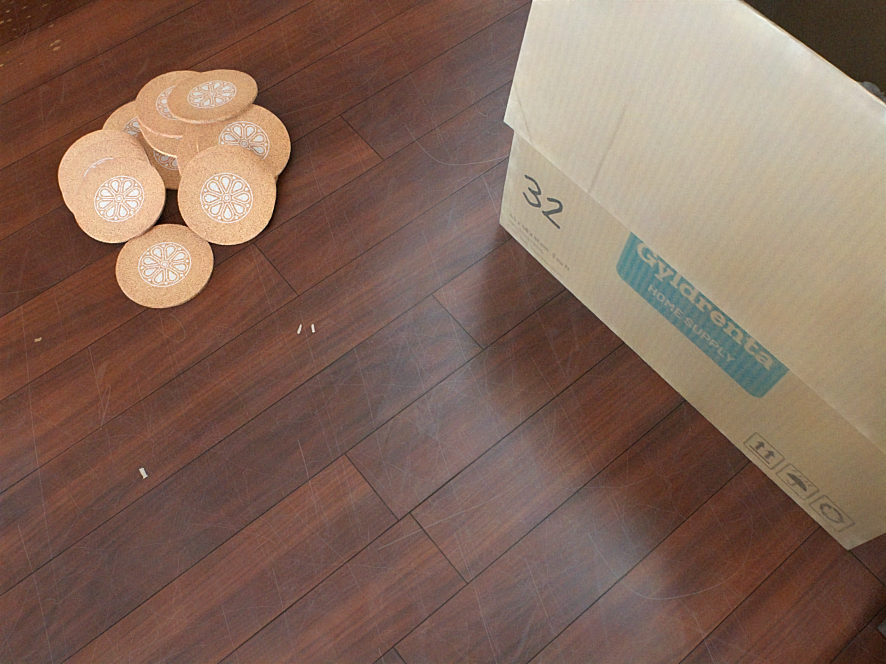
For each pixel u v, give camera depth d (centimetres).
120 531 78.7
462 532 79.5
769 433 77.9
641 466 82.8
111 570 77.1
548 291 91.1
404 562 78.2
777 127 55.2
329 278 91.0
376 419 84.2
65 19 106.1
